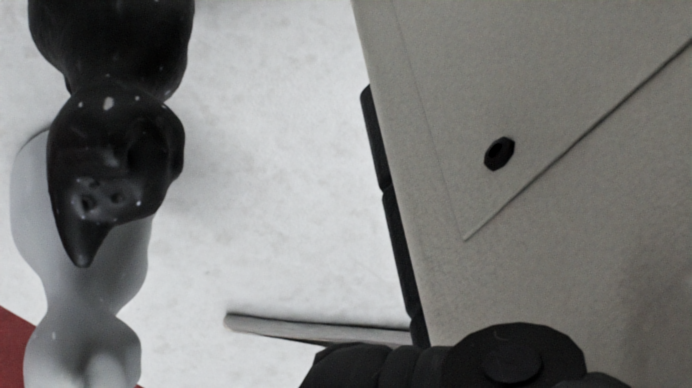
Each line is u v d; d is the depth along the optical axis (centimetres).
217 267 45.0
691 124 20.4
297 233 44.6
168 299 45.6
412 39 28.9
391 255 45.6
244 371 48.0
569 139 22.5
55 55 34.2
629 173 20.9
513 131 23.9
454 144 25.2
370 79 29.8
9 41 39.1
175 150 30.9
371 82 29.7
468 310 22.2
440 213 24.5
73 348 33.1
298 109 41.7
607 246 20.4
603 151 21.7
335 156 42.9
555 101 23.4
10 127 40.9
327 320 47.0
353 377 13.0
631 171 20.9
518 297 21.4
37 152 39.9
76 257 30.2
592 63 23.2
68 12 33.9
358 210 44.3
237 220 44.0
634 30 22.7
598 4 24.0
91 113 29.3
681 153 20.2
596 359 19.2
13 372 166.1
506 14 26.4
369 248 45.3
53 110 40.7
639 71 22.0
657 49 21.9
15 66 39.7
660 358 18.2
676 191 19.8
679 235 19.3
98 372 33.6
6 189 42.2
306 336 46.2
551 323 20.4
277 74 40.9
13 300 44.9
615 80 22.4
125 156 28.6
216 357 47.4
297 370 48.2
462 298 22.6
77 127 29.1
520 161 23.3
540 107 23.7
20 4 38.5
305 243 44.8
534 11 25.6
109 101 29.8
